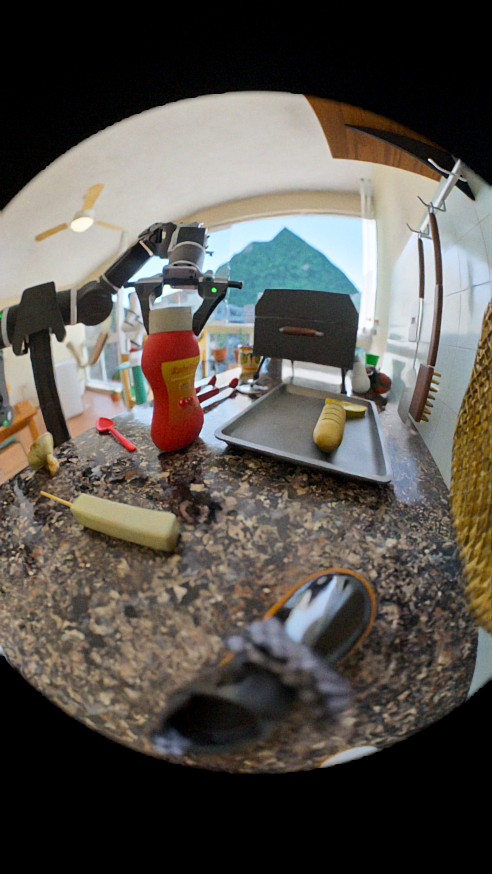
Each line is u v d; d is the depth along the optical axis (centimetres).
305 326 51.7
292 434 32.1
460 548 8.6
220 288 23.8
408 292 46.0
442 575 10.5
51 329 28.1
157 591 11.0
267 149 45.0
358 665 6.2
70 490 17.7
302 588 9.9
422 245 18.8
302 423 35.8
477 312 13.7
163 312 18.9
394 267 60.8
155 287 21.6
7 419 25.5
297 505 19.8
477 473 9.4
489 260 6.7
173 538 14.3
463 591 8.1
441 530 15.0
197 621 9.5
